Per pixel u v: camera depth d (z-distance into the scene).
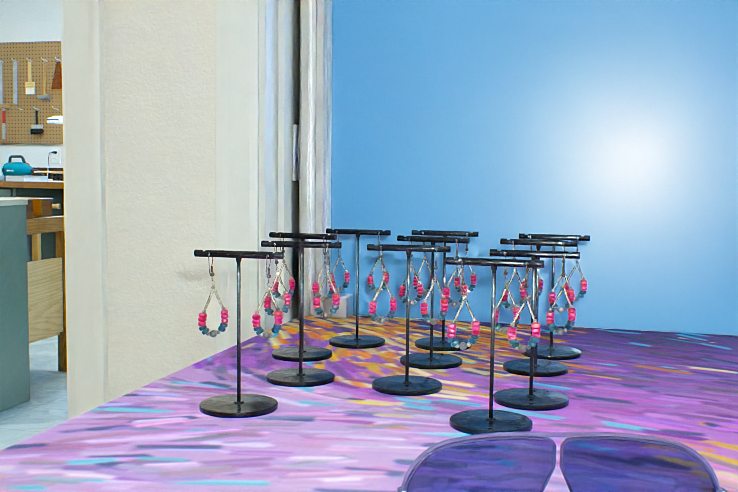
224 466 0.548
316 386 0.753
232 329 1.379
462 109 1.071
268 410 0.666
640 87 1.018
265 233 1.366
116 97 1.410
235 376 0.786
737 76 0.991
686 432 0.631
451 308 1.093
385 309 1.115
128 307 1.433
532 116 1.051
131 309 1.432
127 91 1.405
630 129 1.024
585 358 0.878
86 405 1.453
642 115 1.020
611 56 1.024
